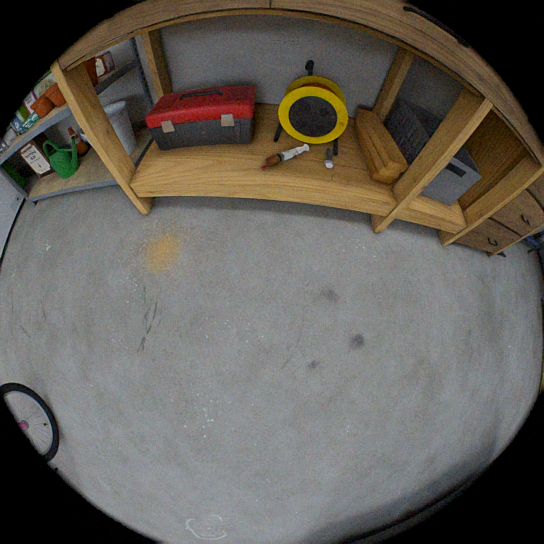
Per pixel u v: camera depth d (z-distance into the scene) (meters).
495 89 0.107
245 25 0.428
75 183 0.761
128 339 0.638
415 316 0.732
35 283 0.650
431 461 0.477
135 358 0.617
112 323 0.650
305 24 0.412
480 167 0.544
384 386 0.634
